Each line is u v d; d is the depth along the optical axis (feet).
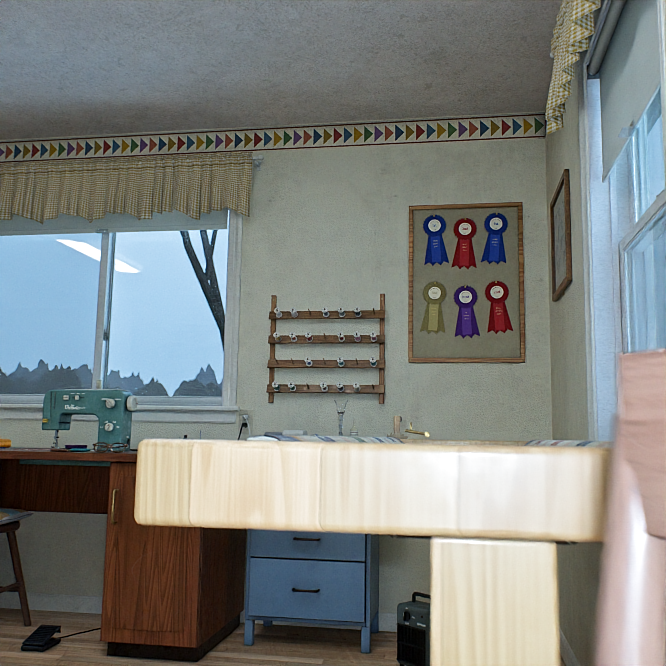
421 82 10.440
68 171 12.185
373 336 10.931
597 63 7.409
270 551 9.782
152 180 11.933
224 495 2.079
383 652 9.516
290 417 11.253
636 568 0.994
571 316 8.797
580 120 7.817
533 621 1.913
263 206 11.807
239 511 2.065
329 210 11.617
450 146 11.442
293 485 2.051
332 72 10.198
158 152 12.243
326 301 11.417
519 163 11.228
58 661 8.910
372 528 2.002
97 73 10.344
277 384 11.079
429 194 11.389
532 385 10.736
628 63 6.362
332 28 9.097
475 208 11.209
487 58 9.749
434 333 11.043
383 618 10.580
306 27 9.085
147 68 10.177
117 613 9.050
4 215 12.220
